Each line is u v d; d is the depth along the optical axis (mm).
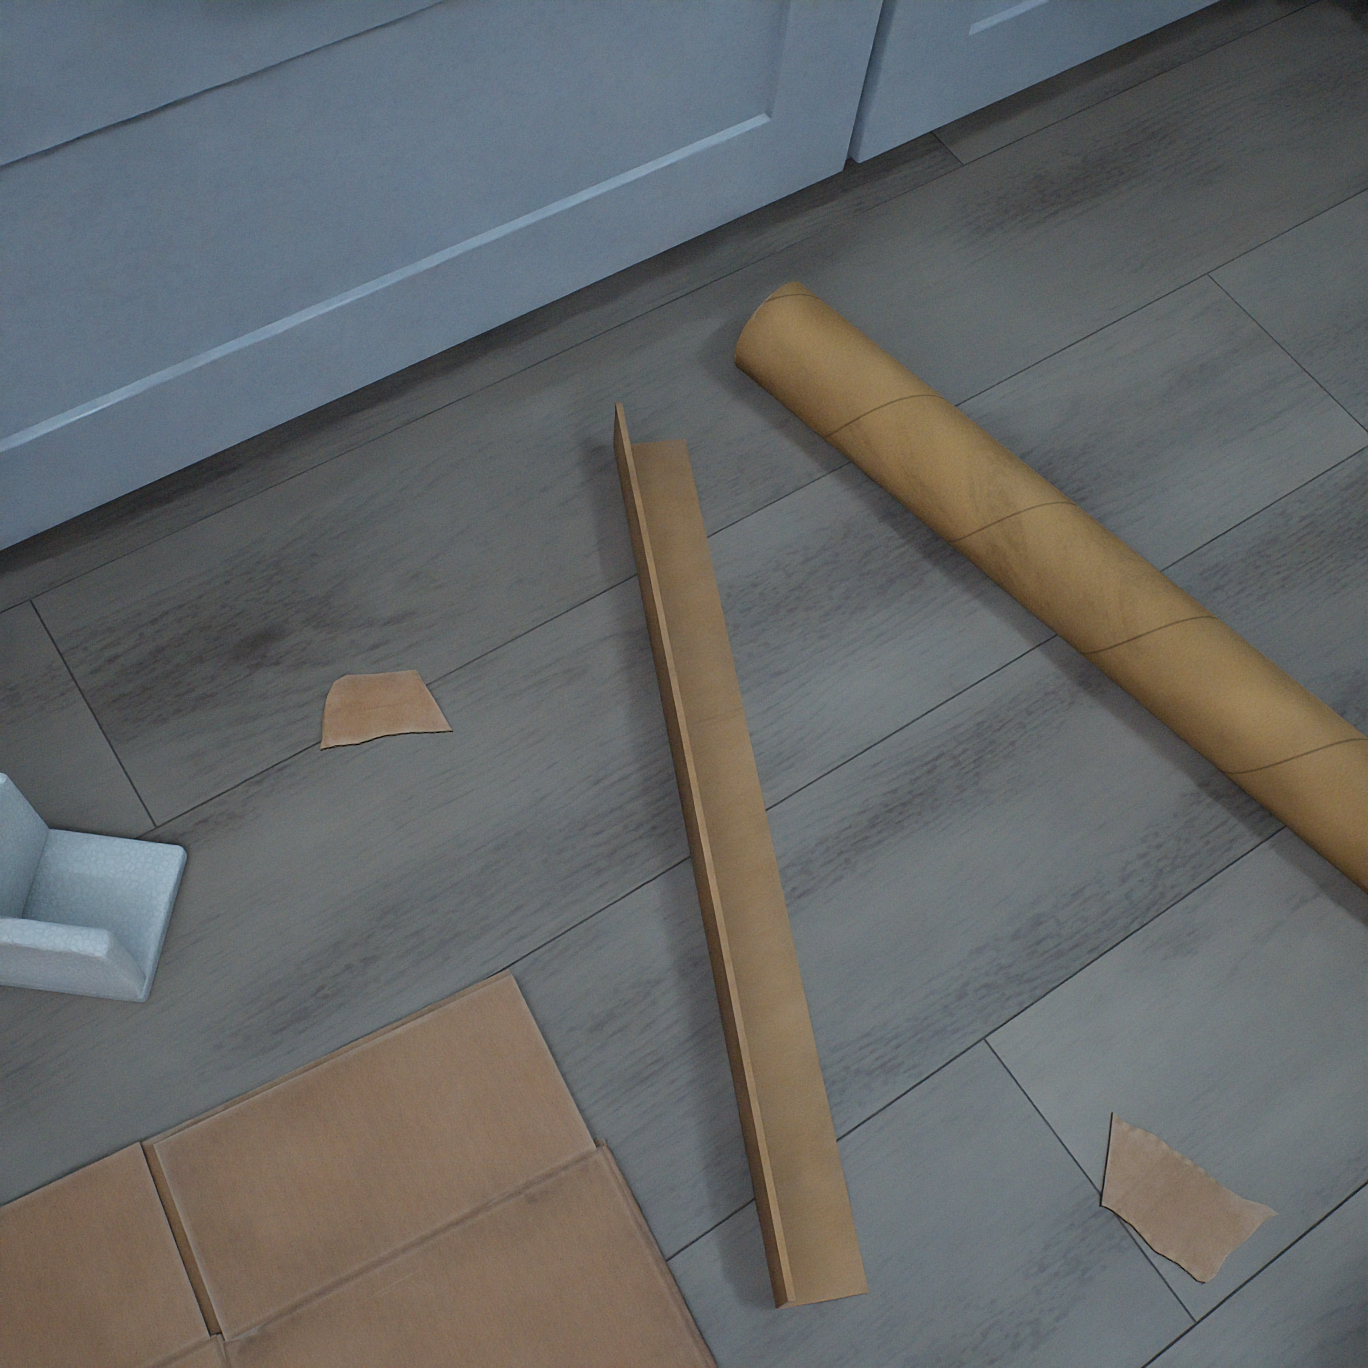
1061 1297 771
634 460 983
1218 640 879
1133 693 909
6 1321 720
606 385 1014
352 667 903
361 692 892
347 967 820
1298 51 1222
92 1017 797
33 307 681
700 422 1006
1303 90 1201
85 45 586
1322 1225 797
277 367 798
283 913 831
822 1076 813
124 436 772
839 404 955
